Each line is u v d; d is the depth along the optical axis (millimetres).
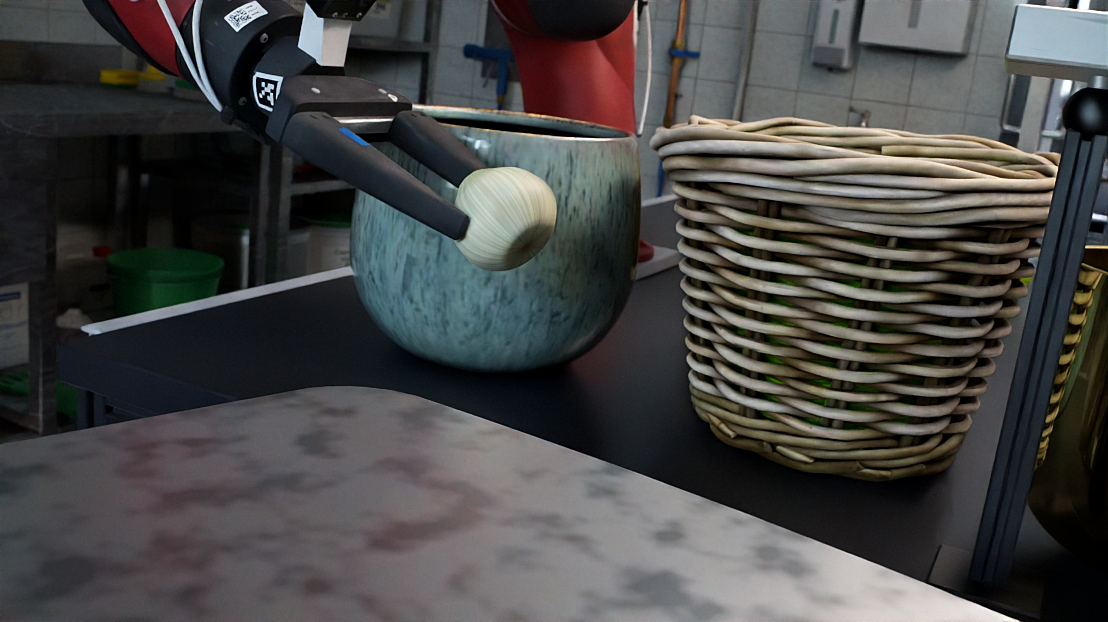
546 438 766
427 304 823
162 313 966
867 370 753
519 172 647
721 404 795
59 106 2300
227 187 3053
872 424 739
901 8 2791
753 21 3112
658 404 866
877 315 697
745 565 366
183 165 3233
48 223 2223
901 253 680
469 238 641
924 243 690
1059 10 530
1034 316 558
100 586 307
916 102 2940
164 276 2672
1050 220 547
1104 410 590
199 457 401
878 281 696
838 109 3040
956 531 687
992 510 583
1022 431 574
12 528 333
